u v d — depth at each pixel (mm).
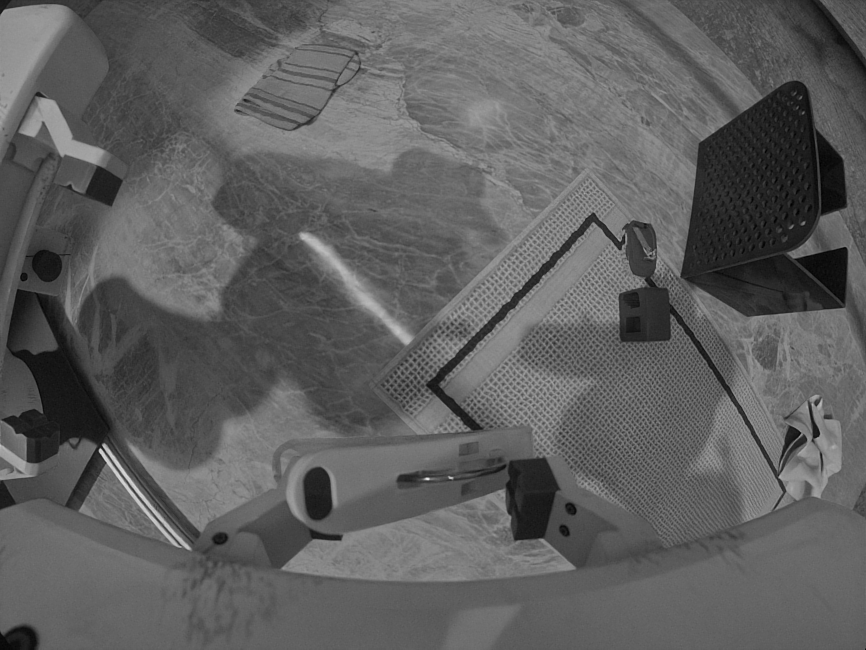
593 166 364
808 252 386
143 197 332
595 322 352
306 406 335
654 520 347
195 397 327
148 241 330
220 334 332
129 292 326
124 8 338
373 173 349
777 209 225
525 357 346
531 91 364
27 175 75
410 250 347
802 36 263
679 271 365
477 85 361
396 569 331
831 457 314
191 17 345
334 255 343
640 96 375
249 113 331
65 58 64
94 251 324
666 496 350
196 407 327
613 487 346
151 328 327
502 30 368
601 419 348
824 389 378
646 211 365
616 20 382
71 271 320
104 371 319
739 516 356
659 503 349
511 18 370
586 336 351
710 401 358
